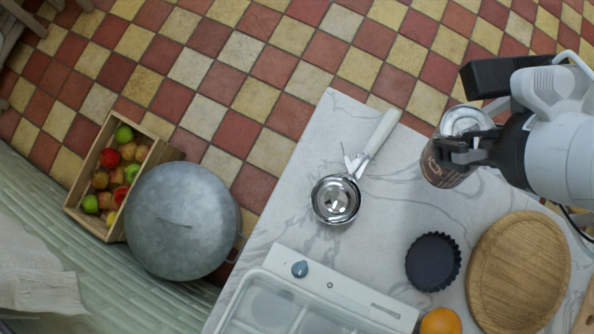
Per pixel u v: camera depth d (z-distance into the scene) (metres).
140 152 1.240
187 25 1.583
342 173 0.616
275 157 1.493
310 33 1.571
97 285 0.796
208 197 1.046
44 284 0.450
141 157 1.239
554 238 0.575
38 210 1.014
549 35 1.582
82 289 0.724
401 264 0.593
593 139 0.200
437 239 0.597
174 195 1.043
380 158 0.619
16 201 0.947
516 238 0.576
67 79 1.553
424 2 1.598
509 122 0.304
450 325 0.514
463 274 0.588
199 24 1.583
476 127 0.428
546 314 0.555
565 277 0.563
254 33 1.573
